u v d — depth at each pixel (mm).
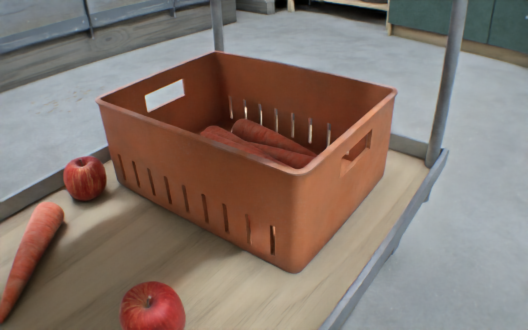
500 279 774
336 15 2851
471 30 1965
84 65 2120
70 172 672
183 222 647
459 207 983
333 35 2378
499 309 712
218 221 592
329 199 540
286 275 544
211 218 600
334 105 730
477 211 964
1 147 1367
